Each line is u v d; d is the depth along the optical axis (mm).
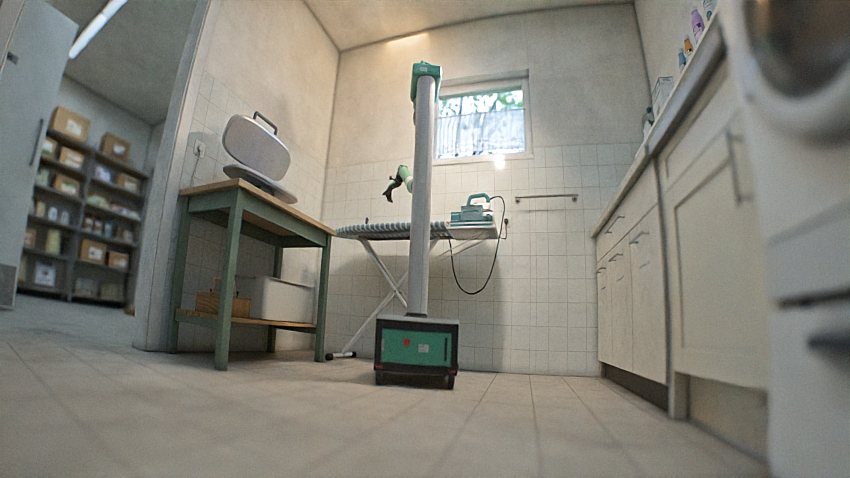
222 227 2150
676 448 749
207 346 2001
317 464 675
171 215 1752
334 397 1323
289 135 2852
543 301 2482
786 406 438
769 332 543
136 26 3029
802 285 420
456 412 1243
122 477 433
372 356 2896
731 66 652
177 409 831
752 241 614
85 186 3987
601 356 2149
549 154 2642
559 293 2449
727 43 613
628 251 1592
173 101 1845
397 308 2888
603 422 1073
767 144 508
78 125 3592
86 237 4017
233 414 903
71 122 3489
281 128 2746
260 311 1964
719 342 763
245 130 1998
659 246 1179
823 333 362
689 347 947
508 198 2707
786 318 458
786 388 444
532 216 2615
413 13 3099
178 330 1716
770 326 506
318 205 3288
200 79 1912
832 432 321
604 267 2089
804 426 385
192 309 1901
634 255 1495
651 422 1020
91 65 3490
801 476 374
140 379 1027
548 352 2407
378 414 1141
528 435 968
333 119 3501
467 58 3060
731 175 705
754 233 606
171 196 1750
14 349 882
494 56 2966
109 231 4168
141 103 4444
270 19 2543
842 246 328
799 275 428
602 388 1765
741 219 667
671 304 1094
